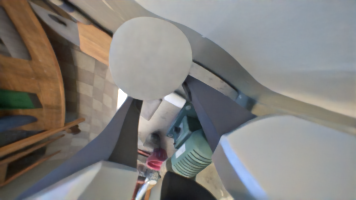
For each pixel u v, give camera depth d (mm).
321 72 64
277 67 67
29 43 838
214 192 271
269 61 64
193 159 203
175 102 343
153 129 443
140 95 51
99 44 596
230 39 63
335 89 80
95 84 1162
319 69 62
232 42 66
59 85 979
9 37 806
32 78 954
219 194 258
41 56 871
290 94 109
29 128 1205
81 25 562
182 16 66
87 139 1622
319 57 54
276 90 111
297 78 75
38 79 957
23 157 1604
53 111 1118
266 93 140
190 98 57
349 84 71
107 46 601
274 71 73
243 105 329
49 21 667
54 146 1629
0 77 958
